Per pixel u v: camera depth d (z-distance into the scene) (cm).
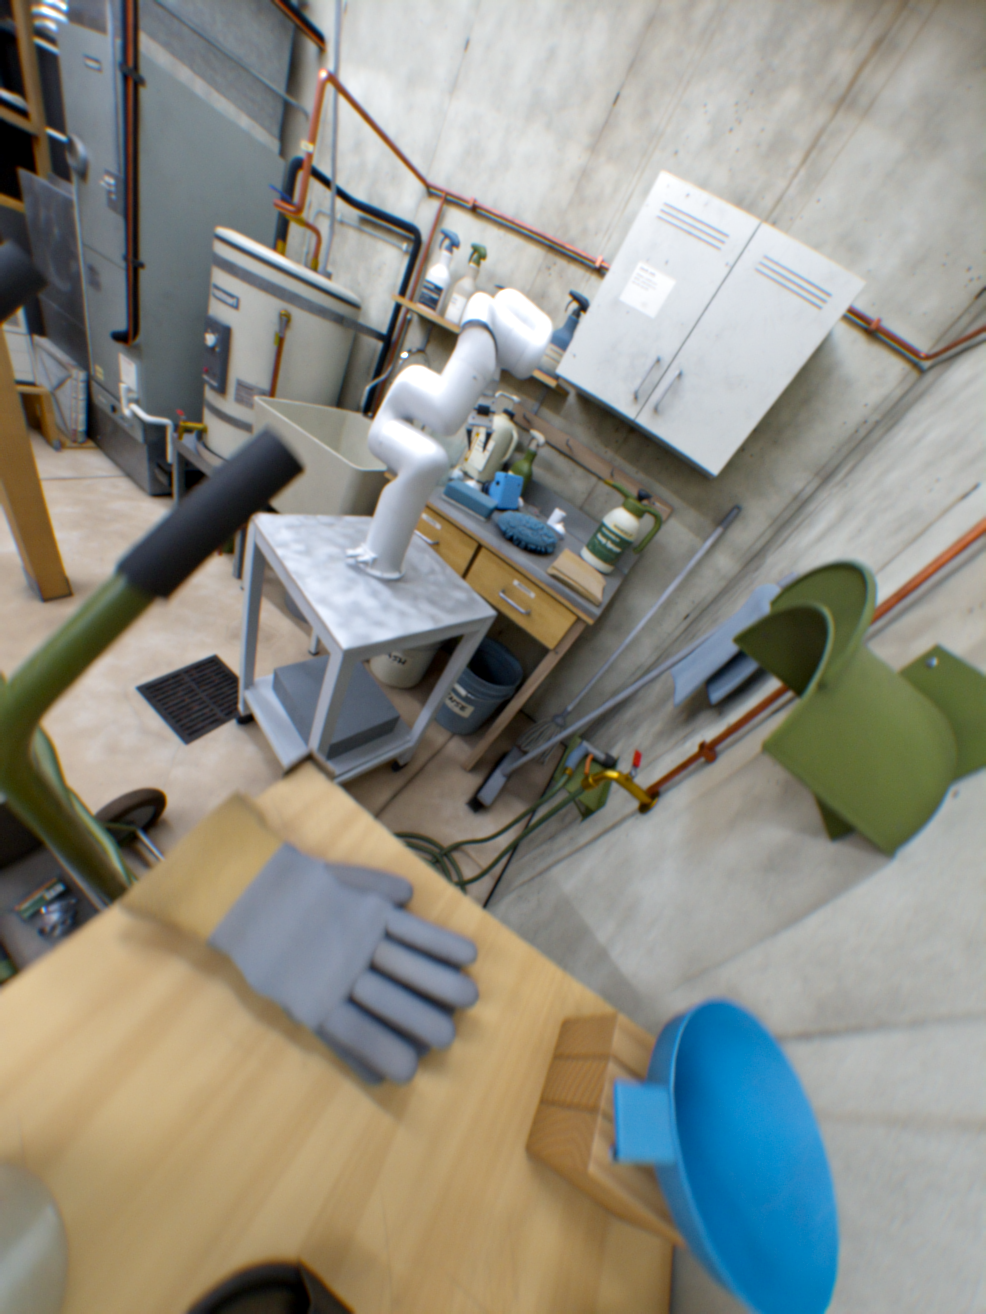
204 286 137.2
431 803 139.2
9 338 132.2
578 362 103.4
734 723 61.9
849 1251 15.3
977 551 38.7
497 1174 20.2
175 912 20.4
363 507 123.0
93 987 18.1
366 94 110.6
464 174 111.2
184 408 163.5
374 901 26.8
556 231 108.8
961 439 54.1
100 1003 17.9
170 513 17.7
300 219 104.0
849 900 28.7
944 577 41.3
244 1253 14.3
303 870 25.9
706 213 76.4
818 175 78.6
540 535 110.1
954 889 22.6
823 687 28.4
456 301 120.9
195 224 121.2
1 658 96.7
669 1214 17.1
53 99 110.3
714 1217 15.7
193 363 153.7
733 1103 20.0
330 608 69.2
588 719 122.7
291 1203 16.0
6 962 49.2
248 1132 17.2
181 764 105.1
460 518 108.3
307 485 119.8
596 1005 30.8
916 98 65.7
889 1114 17.8
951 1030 18.1
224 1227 14.6
